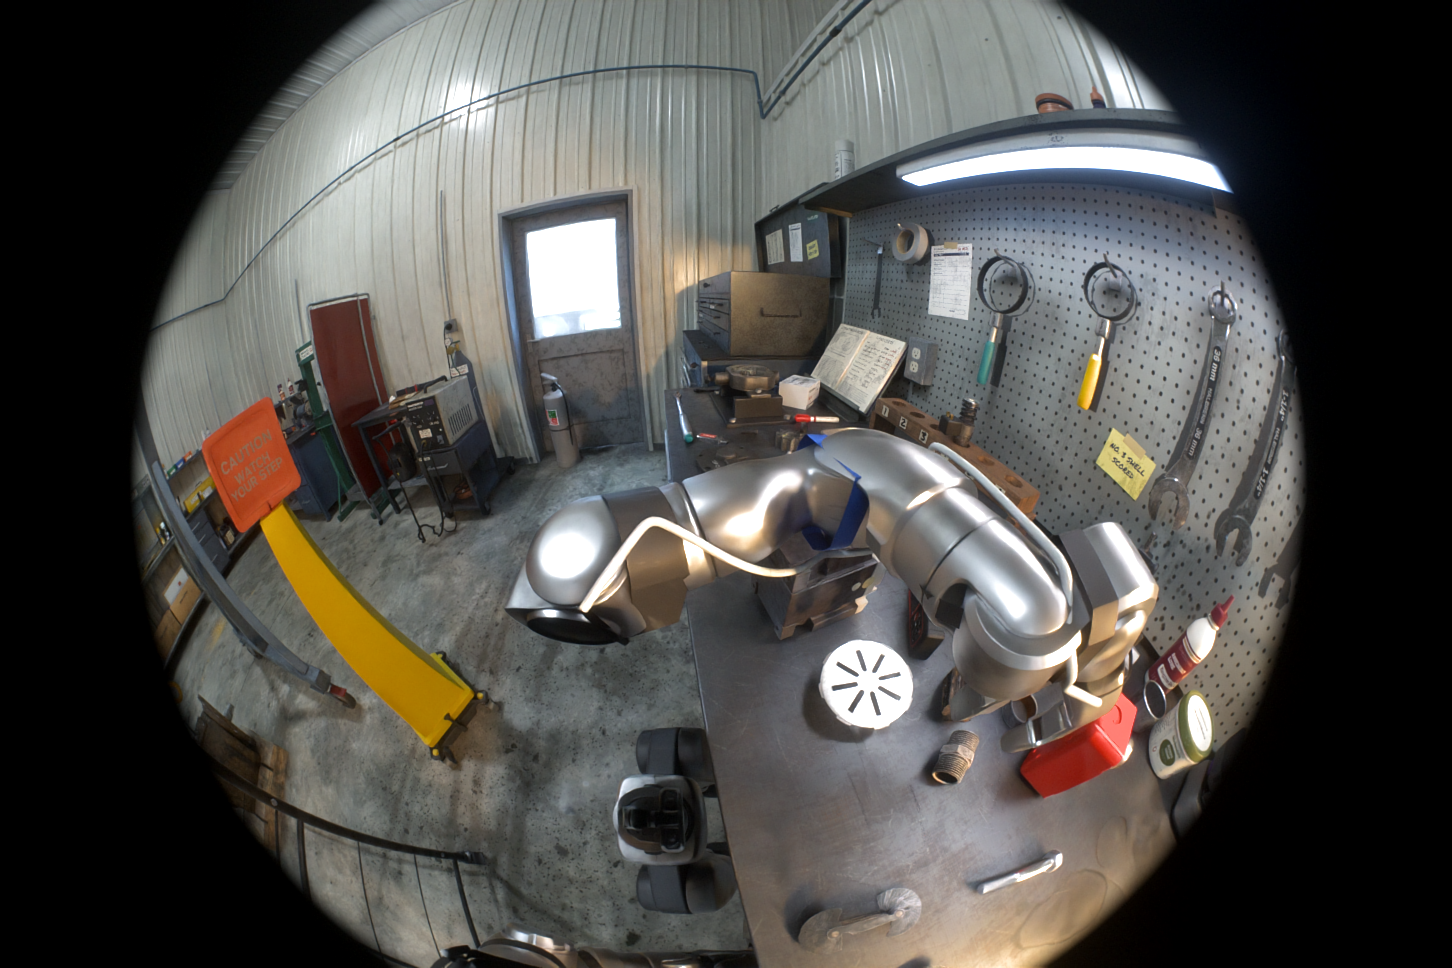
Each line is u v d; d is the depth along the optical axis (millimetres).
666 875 204
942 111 372
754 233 1982
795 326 1252
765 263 1929
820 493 199
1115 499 290
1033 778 131
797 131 1128
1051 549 81
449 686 762
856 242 956
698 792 299
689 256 2017
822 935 70
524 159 1341
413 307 1672
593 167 1517
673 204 1787
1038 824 89
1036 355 434
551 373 2425
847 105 705
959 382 675
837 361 1081
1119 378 256
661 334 2283
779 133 1311
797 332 1267
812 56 618
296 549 340
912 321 800
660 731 415
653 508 179
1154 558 197
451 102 779
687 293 2160
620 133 1400
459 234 1510
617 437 2822
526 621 170
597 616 154
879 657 306
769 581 350
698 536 178
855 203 798
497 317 1928
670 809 244
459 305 1801
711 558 192
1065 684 64
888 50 351
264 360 1061
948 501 130
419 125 763
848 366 1024
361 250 1202
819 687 278
